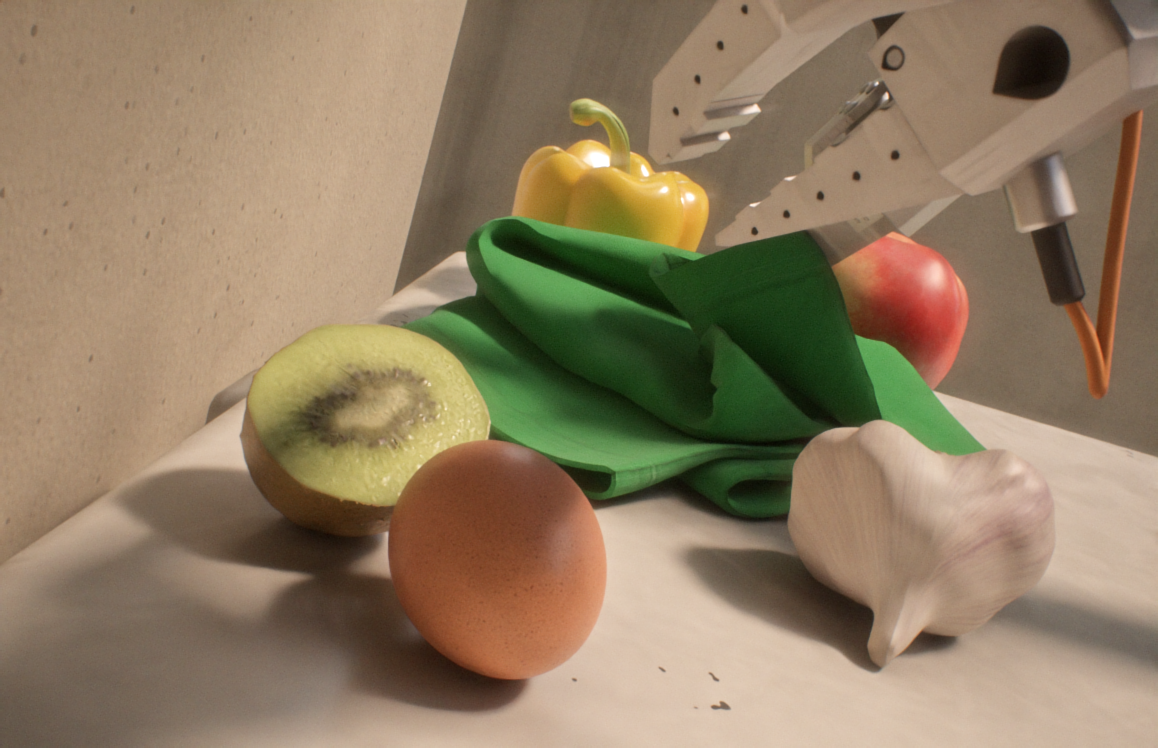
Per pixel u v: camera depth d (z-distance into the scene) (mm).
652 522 384
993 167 236
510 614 251
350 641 271
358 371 314
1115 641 399
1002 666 356
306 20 579
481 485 262
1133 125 241
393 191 841
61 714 224
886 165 254
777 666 316
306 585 289
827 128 481
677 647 311
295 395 302
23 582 259
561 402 446
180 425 581
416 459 304
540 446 402
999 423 641
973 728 315
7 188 377
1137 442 2495
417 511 264
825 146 477
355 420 304
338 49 637
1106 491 571
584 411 440
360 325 324
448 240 2562
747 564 373
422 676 266
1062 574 445
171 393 557
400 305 539
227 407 472
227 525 306
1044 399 2496
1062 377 2482
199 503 313
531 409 436
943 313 537
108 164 433
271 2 532
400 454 303
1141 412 2481
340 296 790
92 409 482
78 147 410
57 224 412
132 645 248
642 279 513
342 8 624
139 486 315
